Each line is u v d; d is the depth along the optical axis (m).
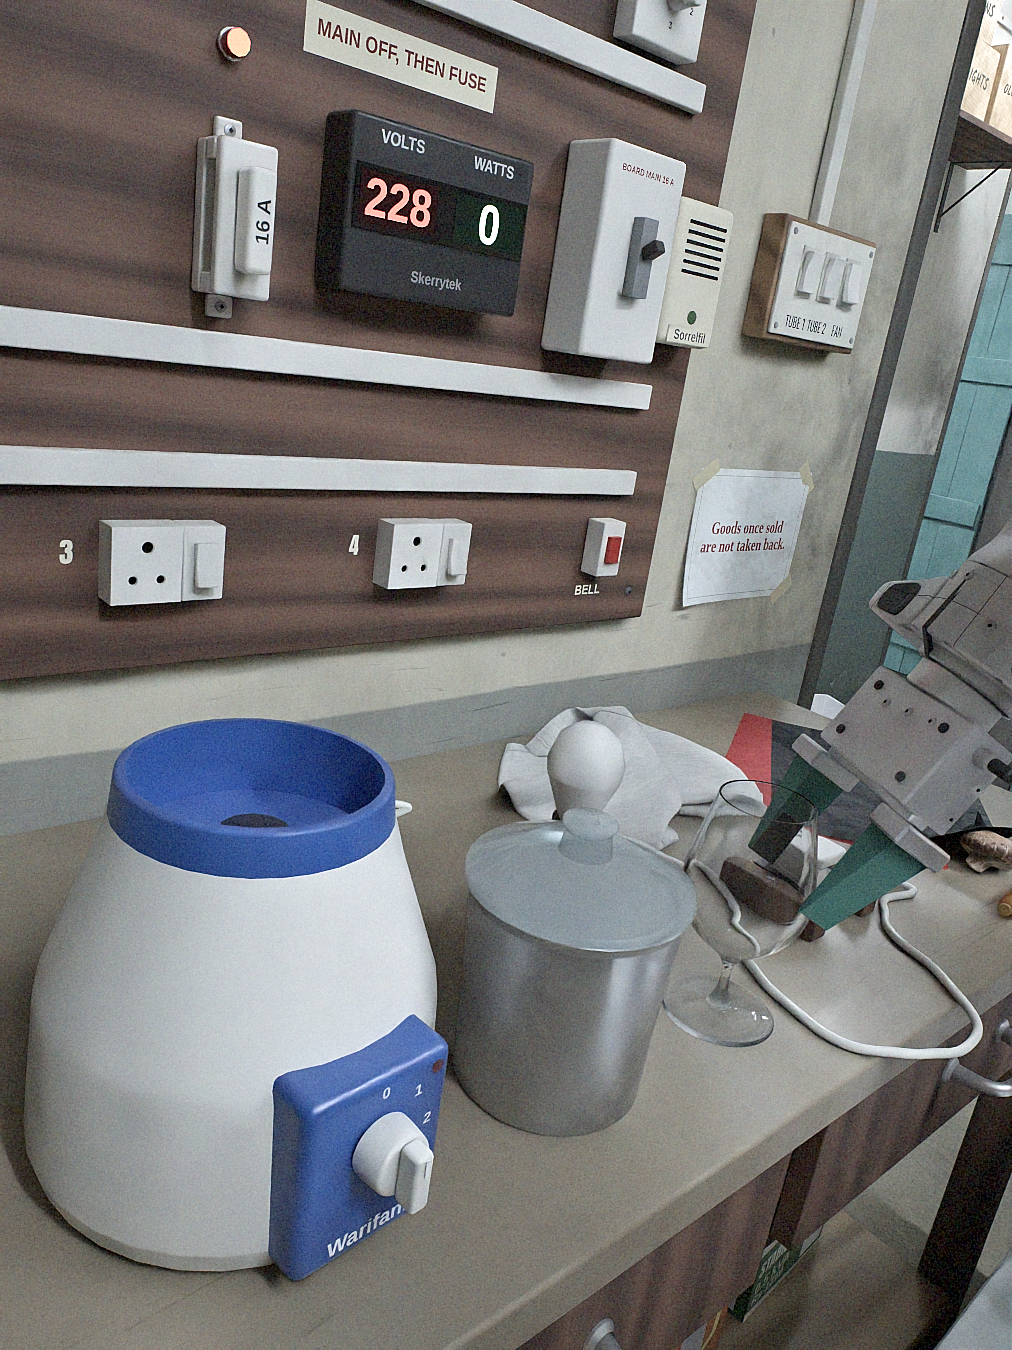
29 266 0.589
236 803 0.474
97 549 0.668
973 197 3.314
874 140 1.085
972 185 3.287
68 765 0.726
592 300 0.809
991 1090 0.756
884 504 3.585
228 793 0.482
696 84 0.857
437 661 0.923
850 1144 0.685
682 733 1.097
